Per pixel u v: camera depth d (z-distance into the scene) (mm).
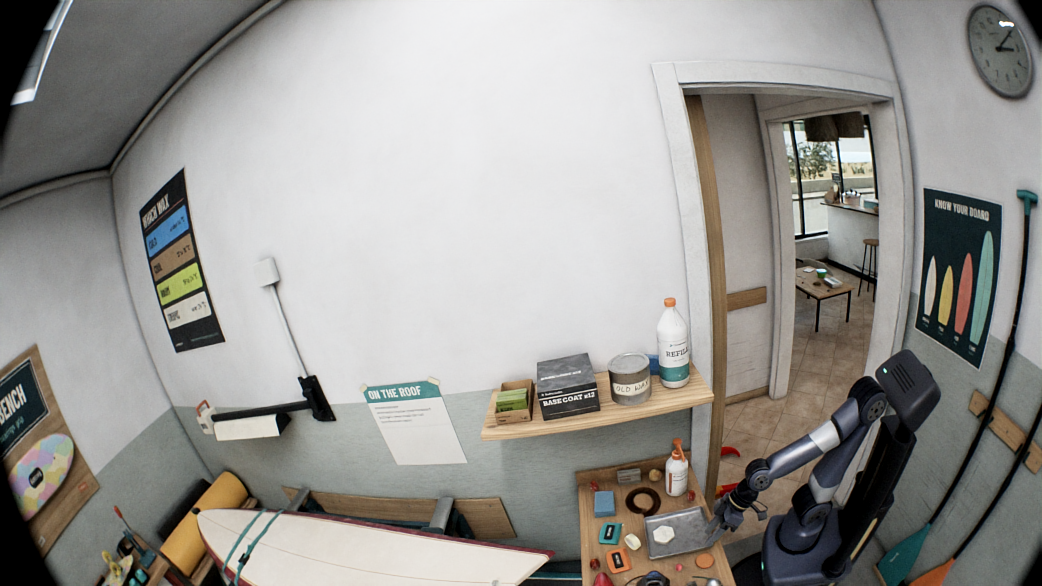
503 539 1410
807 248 4963
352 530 1056
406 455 1272
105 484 641
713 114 2023
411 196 987
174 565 760
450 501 1289
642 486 1174
